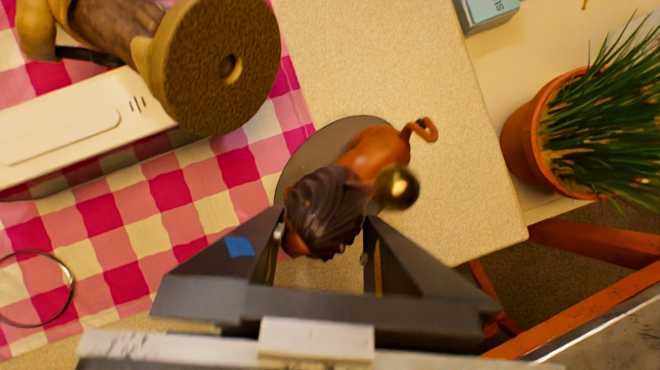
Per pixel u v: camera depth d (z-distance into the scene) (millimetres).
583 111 275
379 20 275
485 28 381
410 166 279
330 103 275
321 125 275
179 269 84
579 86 268
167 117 199
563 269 1241
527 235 285
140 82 198
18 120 195
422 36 277
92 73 266
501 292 1232
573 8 384
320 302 76
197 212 271
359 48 275
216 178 272
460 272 1224
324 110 275
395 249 122
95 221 268
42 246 267
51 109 196
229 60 184
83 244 268
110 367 68
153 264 271
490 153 282
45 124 196
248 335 81
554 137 313
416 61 277
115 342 71
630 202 1246
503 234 284
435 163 280
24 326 263
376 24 275
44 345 268
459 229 282
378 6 275
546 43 384
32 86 264
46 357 270
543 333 337
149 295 271
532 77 384
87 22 184
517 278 1234
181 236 271
